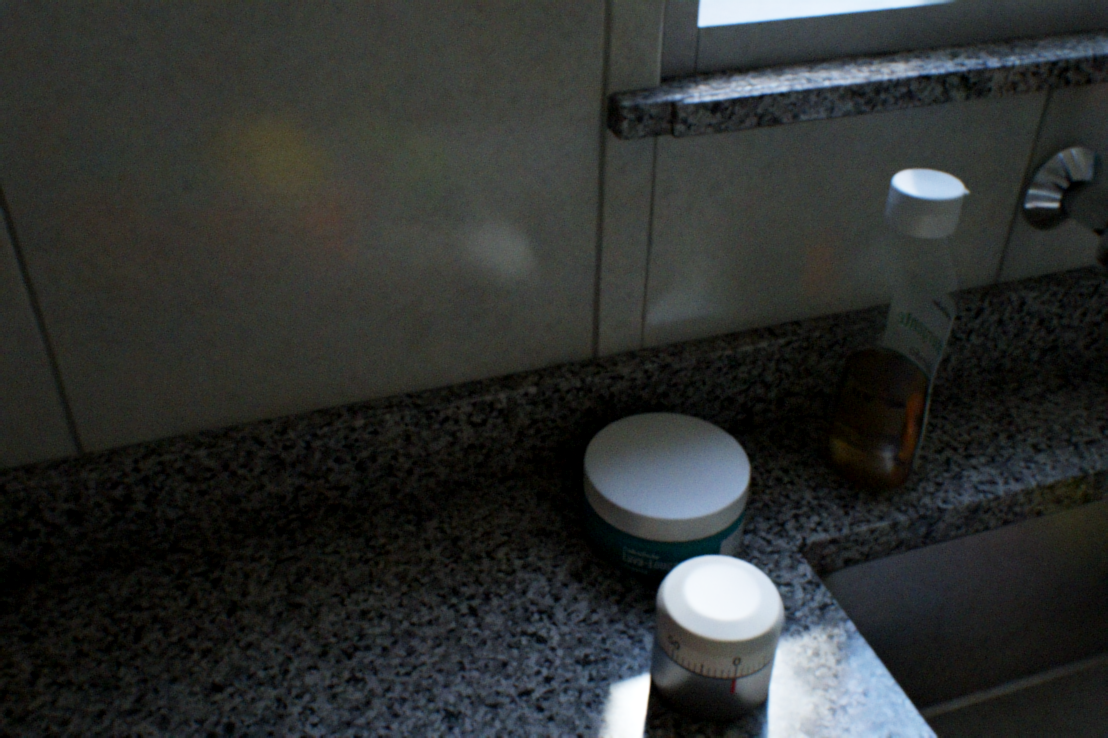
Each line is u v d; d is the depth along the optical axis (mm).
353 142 546
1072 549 740
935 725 784
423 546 633
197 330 574
